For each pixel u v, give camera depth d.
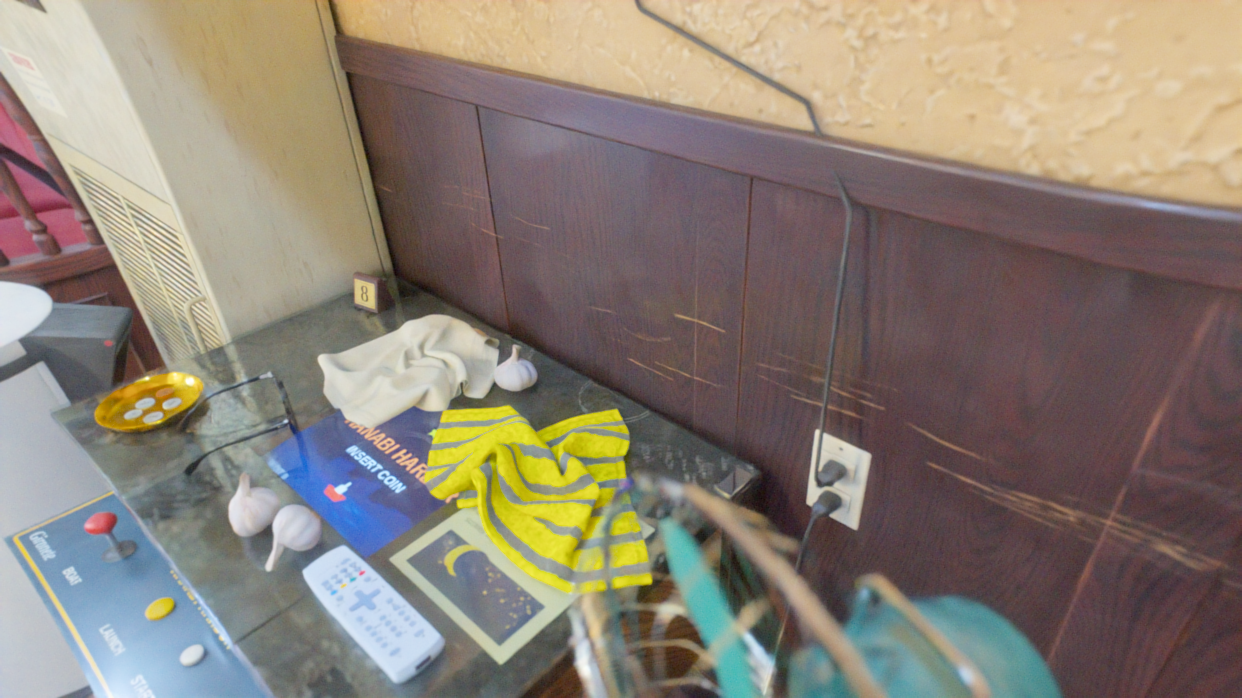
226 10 1.094
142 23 1.034
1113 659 0.734
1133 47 0.528
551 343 1.186
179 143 1.108
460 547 0.858
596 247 1.004
